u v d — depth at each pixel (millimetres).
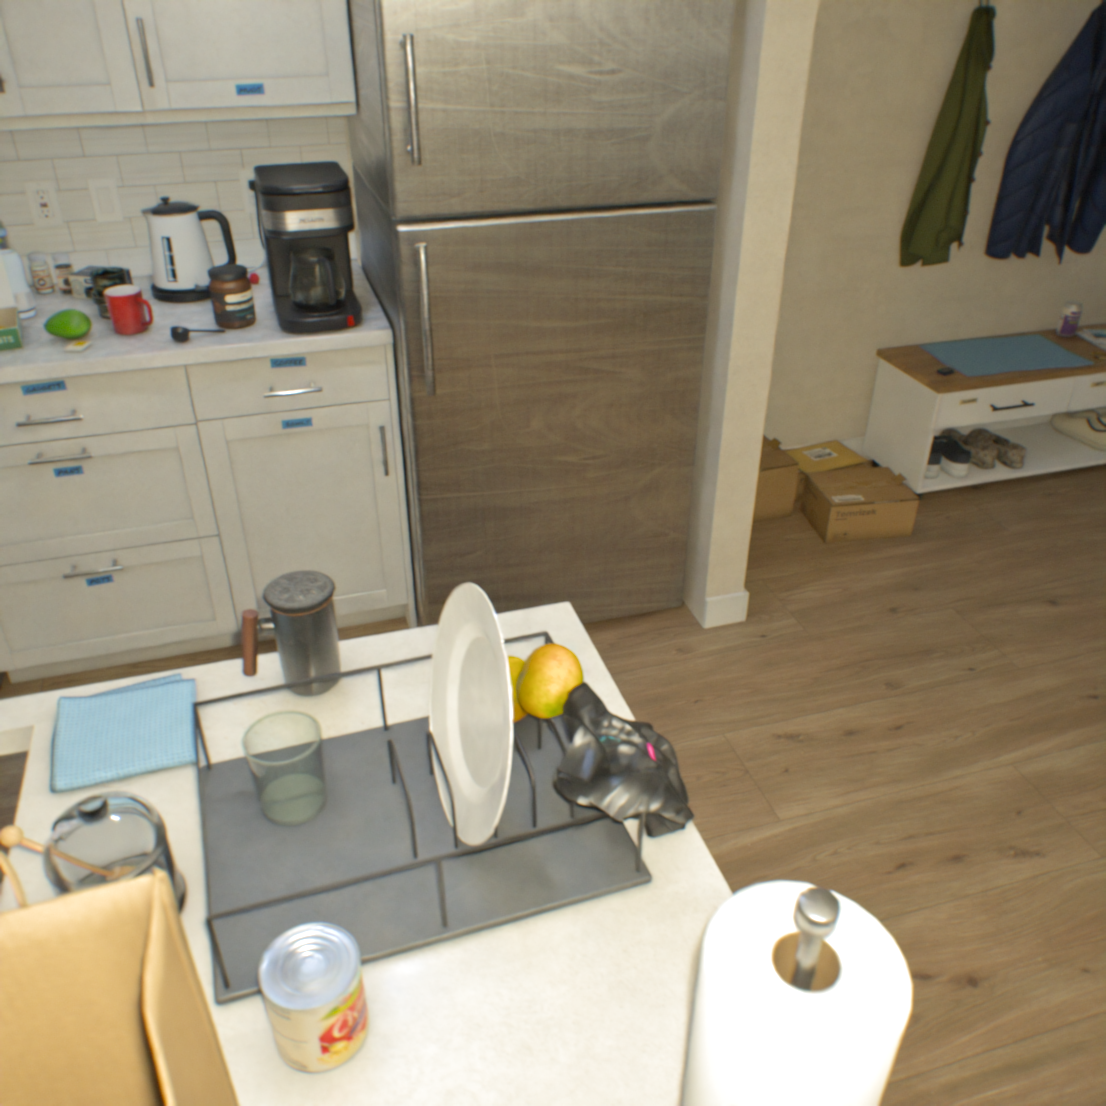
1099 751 2462
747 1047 552
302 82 2309
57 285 2646
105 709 1188
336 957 817
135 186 2601
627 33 2050
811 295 3386
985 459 3594
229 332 2339
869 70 3038
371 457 2548
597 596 2795
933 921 2036
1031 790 2349
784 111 2179
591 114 2112
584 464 2558
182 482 2432
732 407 2539
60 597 2491
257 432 2415
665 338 2440
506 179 2130
